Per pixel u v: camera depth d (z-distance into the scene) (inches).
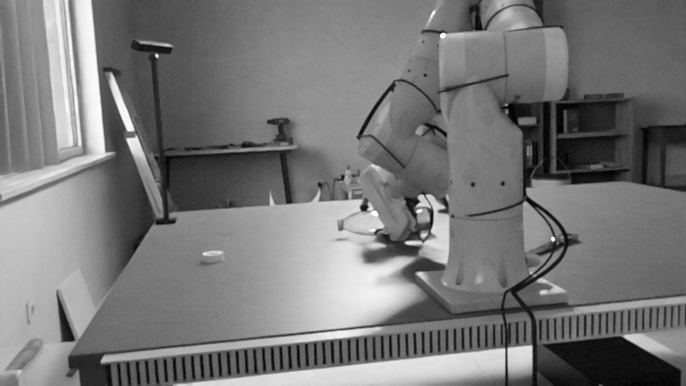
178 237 69.00
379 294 45.21
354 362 37.83
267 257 57.93
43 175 104.95
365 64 235.07
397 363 87.73
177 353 36.19
